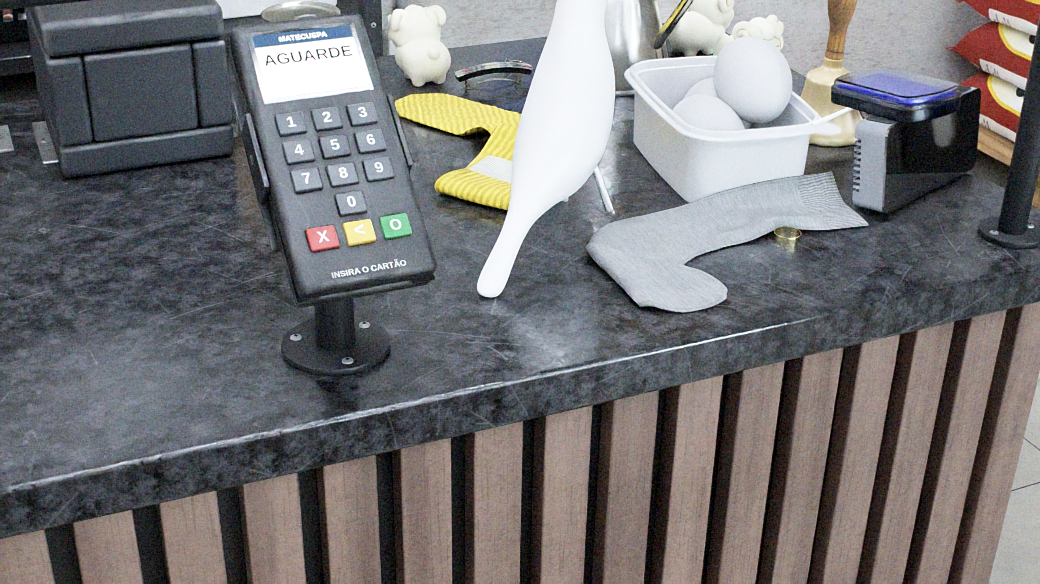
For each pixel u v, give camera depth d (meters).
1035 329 1.087
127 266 0.990
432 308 0.943
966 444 1.118
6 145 1.180
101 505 0.782
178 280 0.972
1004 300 1.018
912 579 1.183
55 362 0.871
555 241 1.038
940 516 1.147
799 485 1.056
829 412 1.032
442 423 0.855
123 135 1.122
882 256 1.025
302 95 0.813
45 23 1.061
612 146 1.207
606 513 0.987
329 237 0.779
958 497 1.146
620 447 0.961
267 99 0.806
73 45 1.072
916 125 1.081
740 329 0.925
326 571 0.916
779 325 0.935
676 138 1.102
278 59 0.818
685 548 1.036
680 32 1.406
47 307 0.934
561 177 0.981
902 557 1.152
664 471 1.005
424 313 0.936
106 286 0.962
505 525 0.950
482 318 0.931
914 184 1.103
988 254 1.032
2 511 0.758
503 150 1.166
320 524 0.906
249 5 2.442
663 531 1.025
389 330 0.915
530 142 0.983
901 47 3.513
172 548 0.846
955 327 1.070
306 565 0.921
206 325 0.916
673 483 0.999
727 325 0.929
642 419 0.957
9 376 0.855
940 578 1.188
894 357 1.034
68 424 0.810
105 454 0.784
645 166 1.168
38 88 1.240
